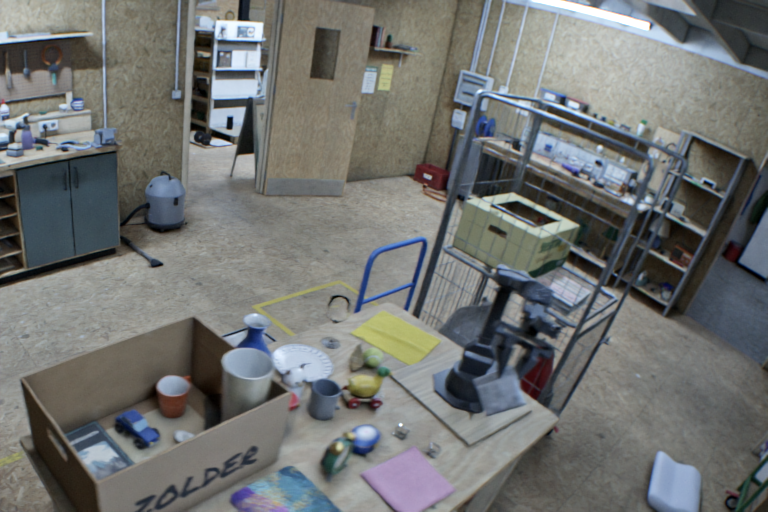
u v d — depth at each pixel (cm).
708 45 307.7
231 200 513.2
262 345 149.5
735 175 314.6
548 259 215.2
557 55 433.1
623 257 468.5
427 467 138.6
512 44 467.5
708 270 393.5
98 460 131.3
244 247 431.7
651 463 269.2
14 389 289.5
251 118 520.9
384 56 494.7
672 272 427.3
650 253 440.8
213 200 510.6
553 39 427.8
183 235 443.7
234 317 351.1
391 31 476.7
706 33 304.1
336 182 533.4
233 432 117.7
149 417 147.5
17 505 232.7
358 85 461.4
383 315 195.3
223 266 404.1
